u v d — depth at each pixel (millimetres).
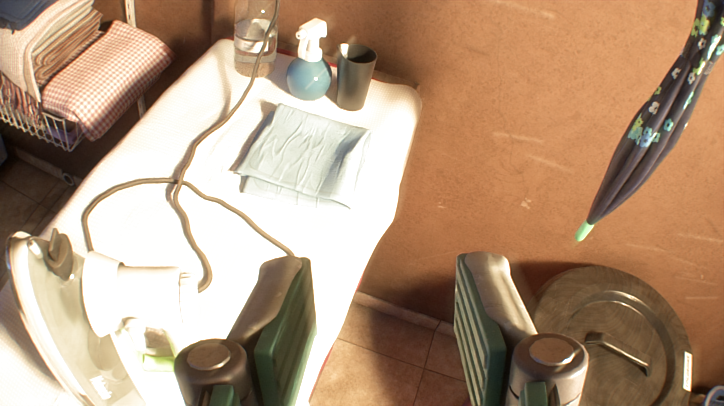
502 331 99
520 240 1249
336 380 1478
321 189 755
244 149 801
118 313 367
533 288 1360
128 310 372
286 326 107
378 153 835
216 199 717
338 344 1560
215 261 656
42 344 355
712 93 804
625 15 782
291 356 108
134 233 659
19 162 1791
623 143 608
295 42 1049
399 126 893
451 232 1306
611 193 652
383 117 903
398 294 1571
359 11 955
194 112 841
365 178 798
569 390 82
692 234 1051
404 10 925
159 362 497
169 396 499
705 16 425
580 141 998
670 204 1019
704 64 463
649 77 844
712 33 431
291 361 108
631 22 786
